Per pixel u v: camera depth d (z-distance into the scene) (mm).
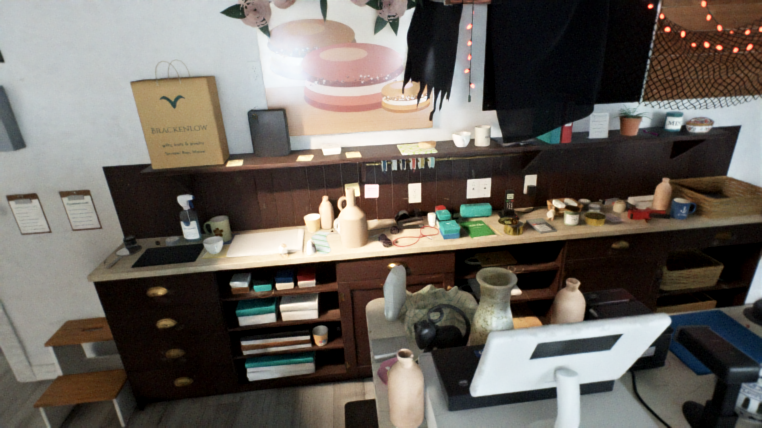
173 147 1946
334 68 2062
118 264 2044
